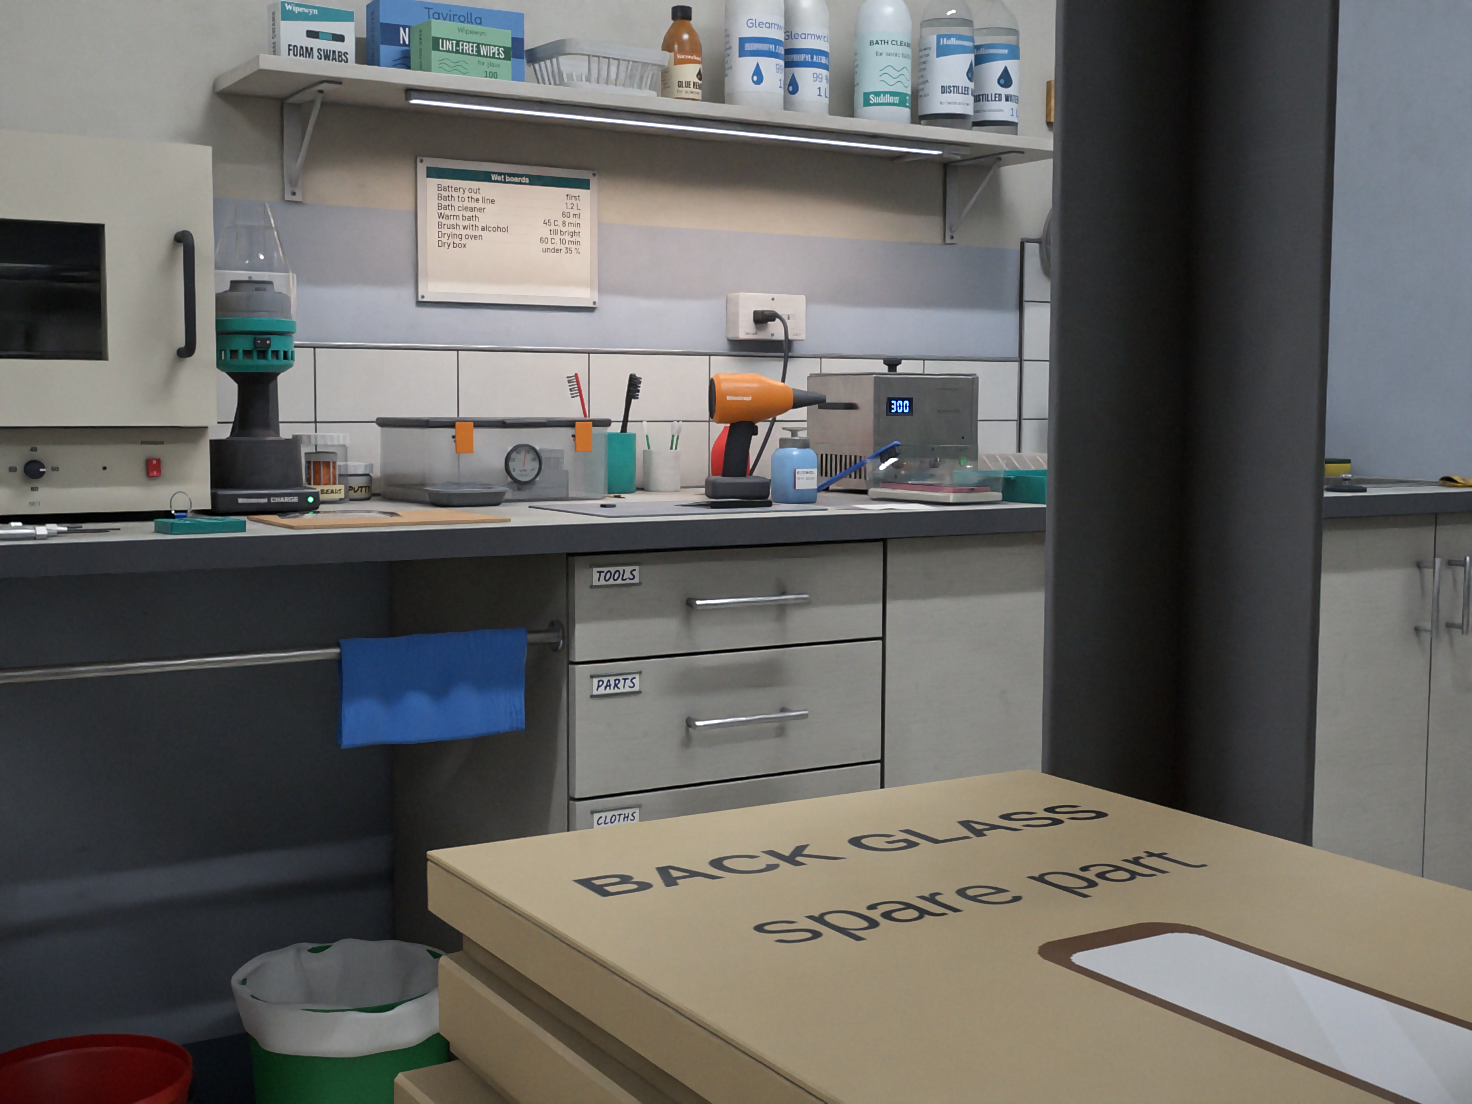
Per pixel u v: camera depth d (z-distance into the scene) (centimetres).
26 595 216.7
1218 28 32.3
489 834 212.9
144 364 182.0
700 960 18.4
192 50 222.3
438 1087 21.6
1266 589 31.8
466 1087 21.6
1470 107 298.0
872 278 280.2
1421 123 306.3
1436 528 266.7
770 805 25.5
